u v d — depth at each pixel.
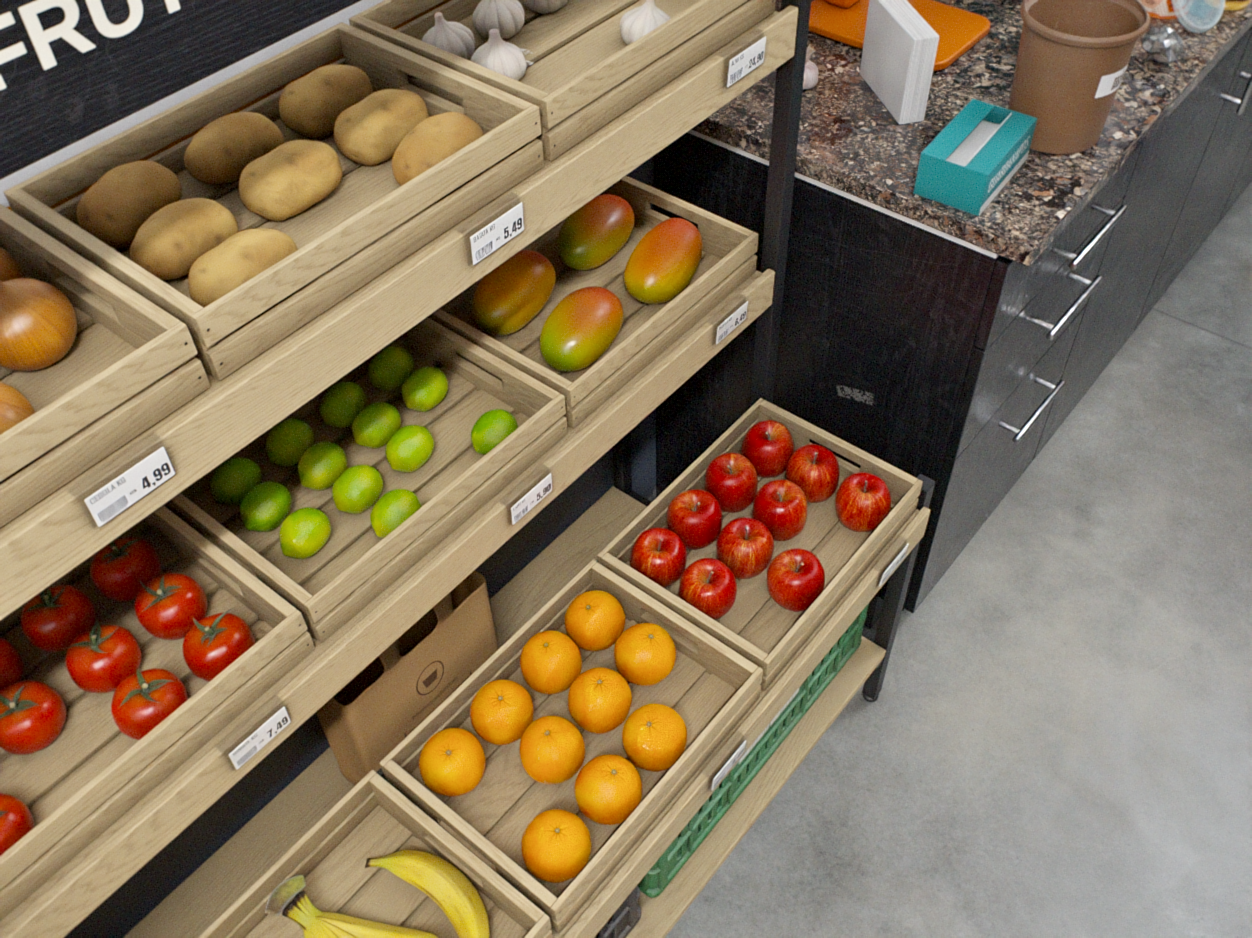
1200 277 2.765
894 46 1.560
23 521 0.783
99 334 0.920
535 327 1.463
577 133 1.094
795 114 1.365
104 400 0.811
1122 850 1.813
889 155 1.544
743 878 1.797
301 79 1.096
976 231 1.439
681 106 1.167
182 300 0.857
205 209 0.951
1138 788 1.883
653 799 1.270
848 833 1.843
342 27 1.142
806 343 1.765
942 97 1.640
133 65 0.685
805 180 1.575
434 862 1.244
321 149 1.009
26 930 0.964
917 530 1.597
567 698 1.417
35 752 1.071
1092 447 2.398
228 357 0.883
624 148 1.122
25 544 0.783
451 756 1.291
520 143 1.035
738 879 1.796
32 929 0.970
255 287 0.872
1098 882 1.779
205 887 1.634
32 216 0.948
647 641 1.387
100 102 0.680
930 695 2.009
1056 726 1.963
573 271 1.539
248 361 0.901
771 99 1.648
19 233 0.925
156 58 0.695
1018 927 1.736
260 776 1.684
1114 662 2.045
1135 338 2.623
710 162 1.670
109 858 1.006
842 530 1.586
